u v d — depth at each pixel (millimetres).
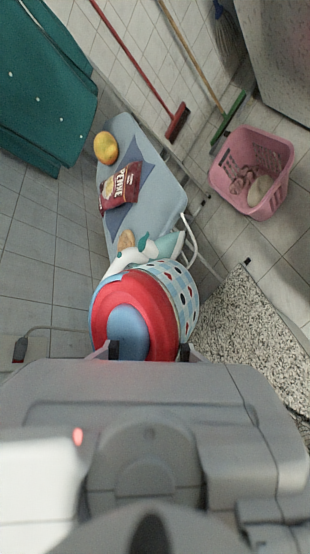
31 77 720
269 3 769
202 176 1671
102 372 131
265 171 1236
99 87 1335
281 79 999
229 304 328
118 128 986
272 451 92
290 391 242
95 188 1333
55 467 75
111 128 1080
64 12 1086
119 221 734
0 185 710
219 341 327
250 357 285
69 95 786
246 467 85
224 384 132
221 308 337
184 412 111
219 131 1572
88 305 678
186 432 89
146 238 416
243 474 84
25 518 76
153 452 87
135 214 651
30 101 751
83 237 894
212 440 94
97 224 1059
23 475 74
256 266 1155
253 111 1411
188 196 1754
